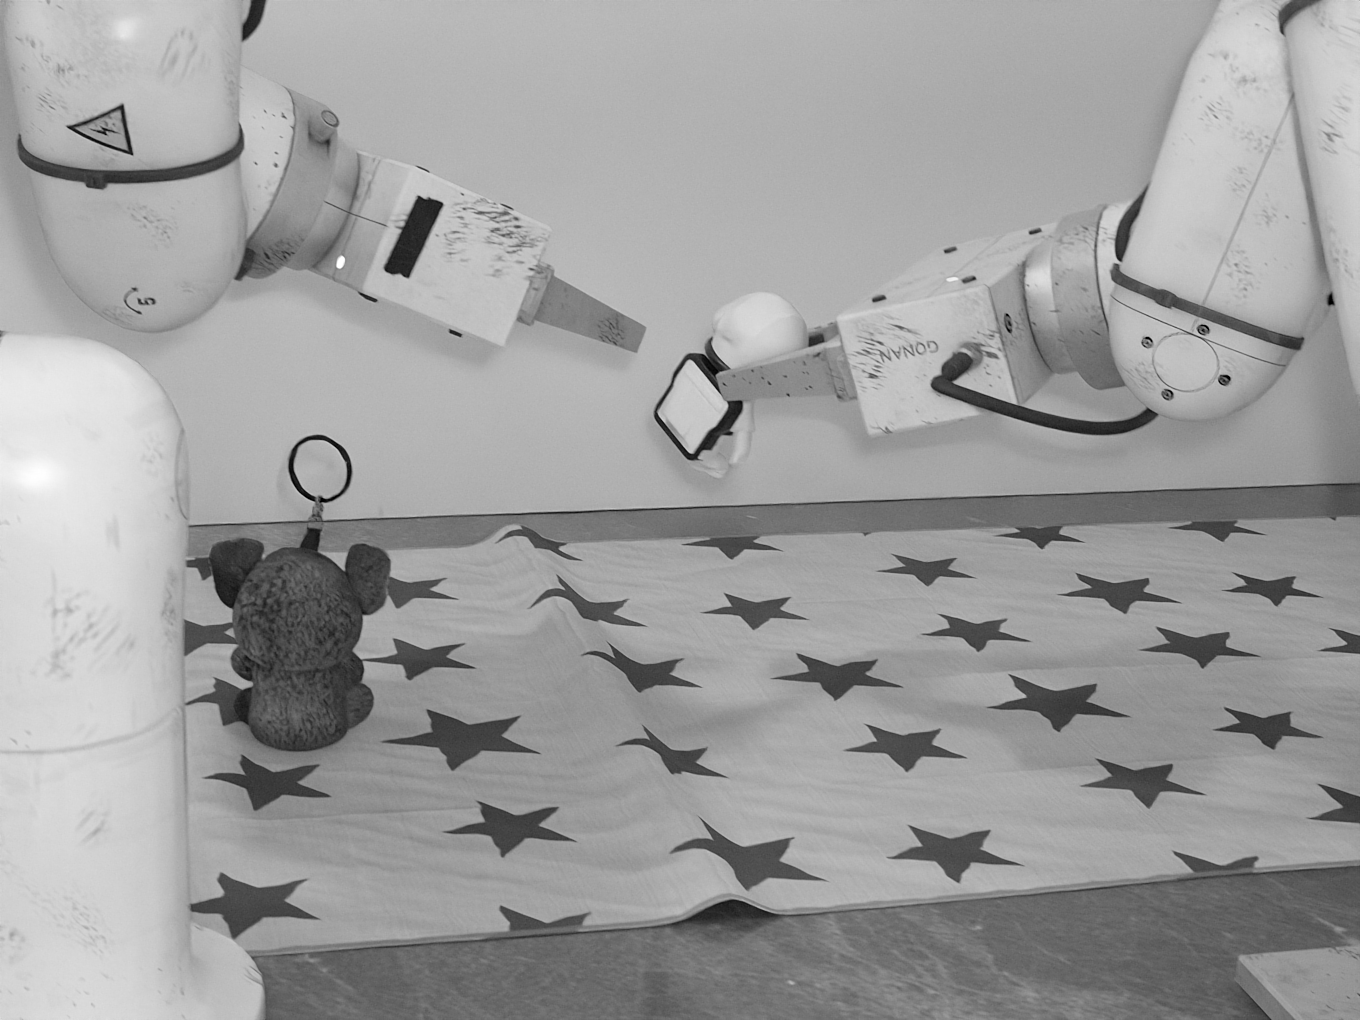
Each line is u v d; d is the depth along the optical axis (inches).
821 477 61.59
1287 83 35.43
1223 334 37.46
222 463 57.97
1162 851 42.90
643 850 41.89
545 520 59.64
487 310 39.28
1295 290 36.89
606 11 56.79
